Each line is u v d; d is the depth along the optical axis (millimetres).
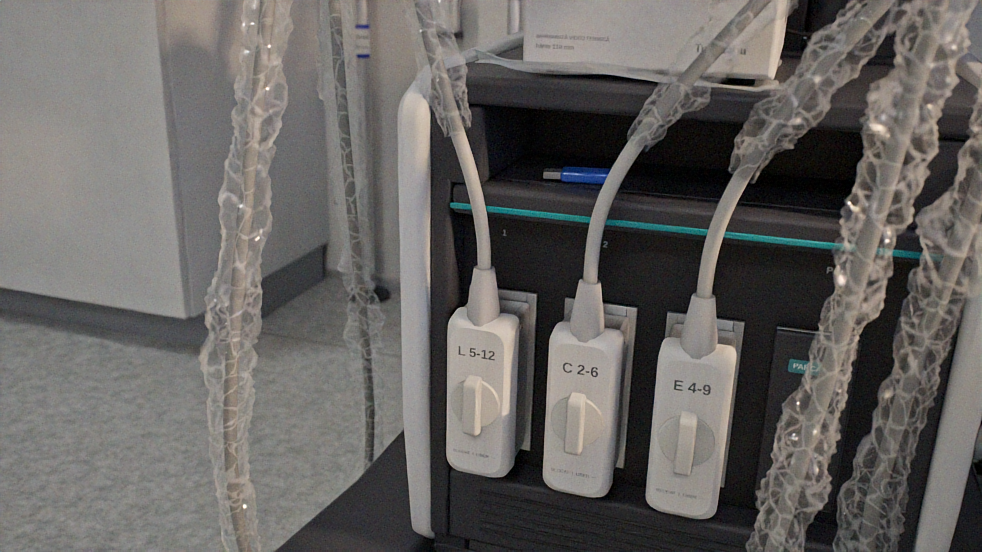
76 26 1370
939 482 549
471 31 1659
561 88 552
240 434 599
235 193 549
